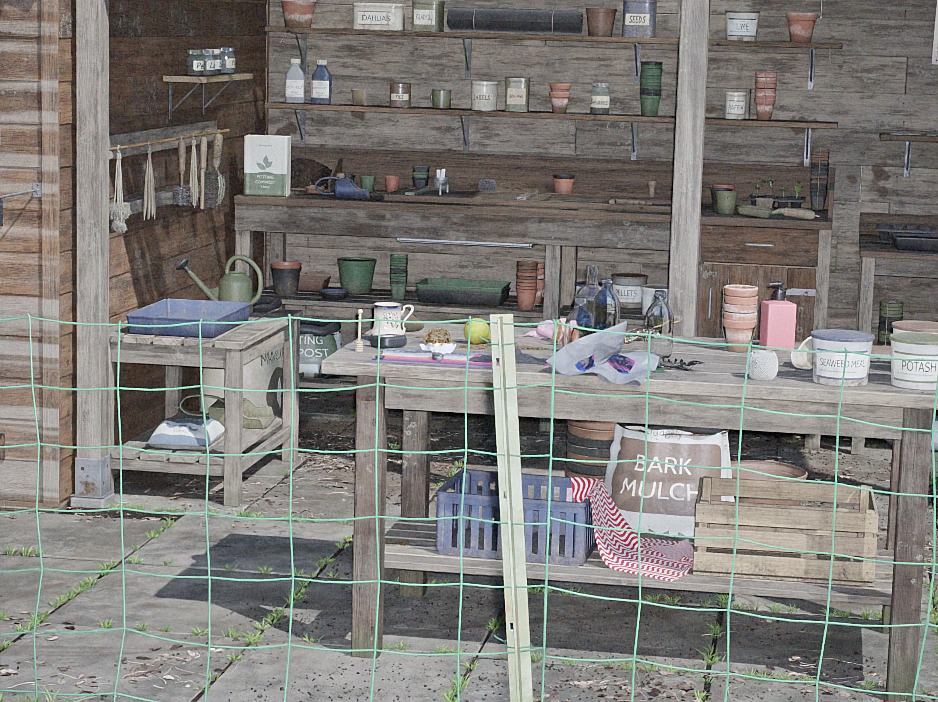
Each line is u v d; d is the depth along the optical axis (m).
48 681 5.175
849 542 5.340
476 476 5.796
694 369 5.311
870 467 7.973
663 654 5.535
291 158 9.074
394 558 5.492
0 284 6.806
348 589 6.074
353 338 9.196
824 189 8.632
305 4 8.849
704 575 5.410
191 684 5.179
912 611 5.161
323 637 5.601
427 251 9.082
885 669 5.467
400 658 5.430
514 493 2.328
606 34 8.665
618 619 5.846
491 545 5.511
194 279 7.652
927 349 5.083
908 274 8.070
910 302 8.756
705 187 8.799
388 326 5.593
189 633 5.606
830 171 8.700
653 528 6.289
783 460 8.050
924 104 8.628
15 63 6.686
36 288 6.787
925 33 8.584
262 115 9.089
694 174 6.490
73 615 5.741
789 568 5.371
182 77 7.692
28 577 6.107
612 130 8.864
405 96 8.855
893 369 5.149
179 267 7.644
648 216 8.250
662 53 8.780
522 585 2.342
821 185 8.632
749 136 8.768
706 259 8.254
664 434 6.266
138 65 7.450
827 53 8.663
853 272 8.778
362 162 9.038
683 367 5.266
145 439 7.312
